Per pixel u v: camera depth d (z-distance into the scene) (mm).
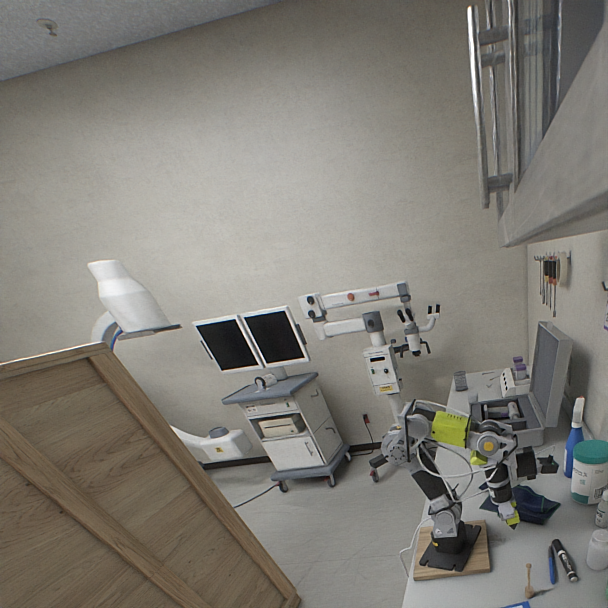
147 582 1172
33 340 2957
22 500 882
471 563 840
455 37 1878
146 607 1161
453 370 3058
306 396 2748
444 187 2273
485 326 2818
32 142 2170
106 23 1754
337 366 3053
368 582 2041
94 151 2191
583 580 769
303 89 2008
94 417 1059
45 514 925
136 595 1133
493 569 836
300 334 2480
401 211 2356
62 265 2596
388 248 2491
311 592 2042
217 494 1475
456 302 2709
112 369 1107
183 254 2537
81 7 1643
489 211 2348
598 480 921
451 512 781
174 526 1286
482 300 2697
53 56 1901
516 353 2953
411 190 2285
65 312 2808
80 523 1000
